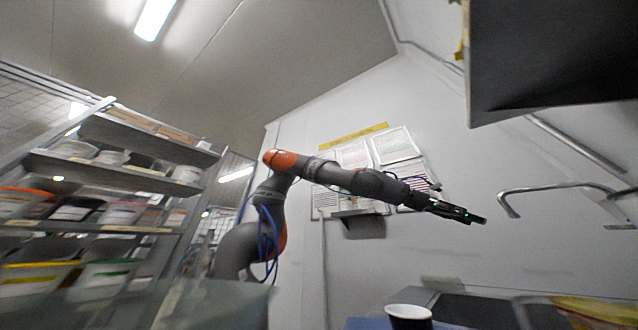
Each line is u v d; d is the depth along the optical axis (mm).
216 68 1705
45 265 578
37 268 569
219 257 516
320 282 861
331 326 732
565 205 565
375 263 774
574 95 322
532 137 642
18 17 1325
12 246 693
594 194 495
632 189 161
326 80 1828
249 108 2200
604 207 517
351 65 1677
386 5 1149
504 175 697
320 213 1058
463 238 658
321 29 1398
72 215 672
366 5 1259
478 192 713
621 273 449
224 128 2573
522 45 266
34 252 714
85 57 1606
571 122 465
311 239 1034
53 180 838
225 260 504
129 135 1003
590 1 218
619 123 365
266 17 1325
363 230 890
